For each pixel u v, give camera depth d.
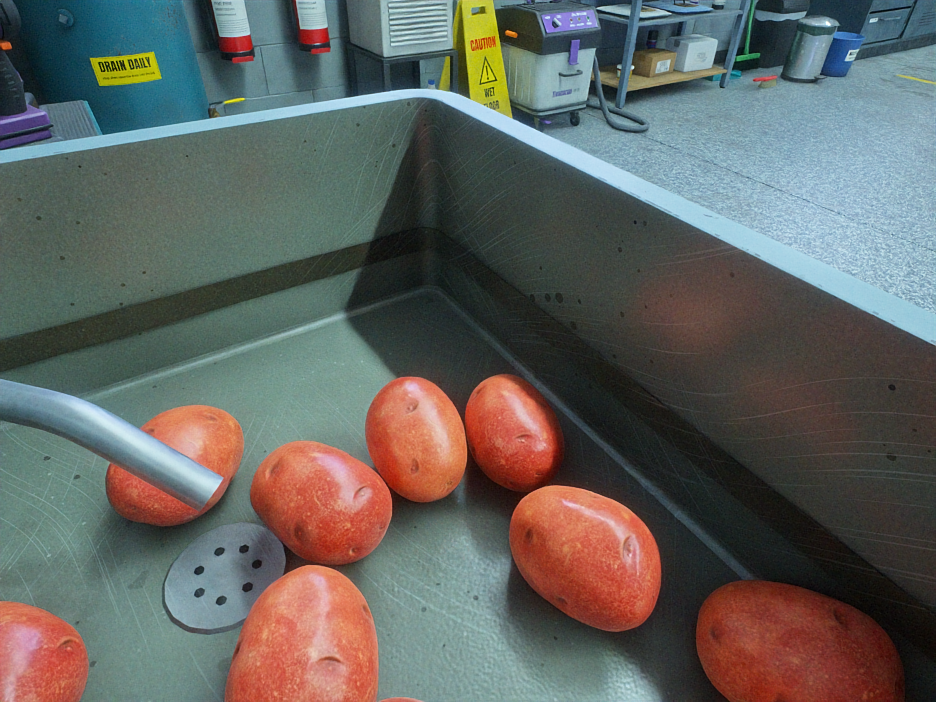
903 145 3.099
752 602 0.264
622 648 0.297
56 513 0.354
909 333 0.217
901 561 0.250
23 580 0.320
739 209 2.447
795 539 0.292
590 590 0.270
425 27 2.676
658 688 0.282
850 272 2.057
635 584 0.267
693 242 0.286
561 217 0.365
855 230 2.313
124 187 0.370
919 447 0.228
